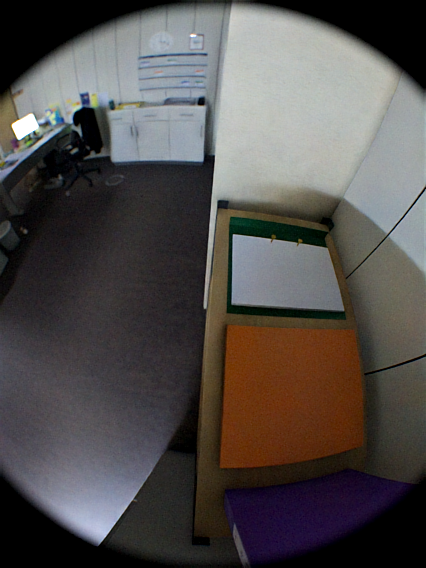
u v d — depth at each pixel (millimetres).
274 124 413
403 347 316
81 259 1579
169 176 2279
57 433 879
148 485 474
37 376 1048
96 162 2494
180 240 1751
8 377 979
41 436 832
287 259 527
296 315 460
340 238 612
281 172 540
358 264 515
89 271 1525
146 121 1858
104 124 1811
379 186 402
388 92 235
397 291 357
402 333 327
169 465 711
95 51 1029
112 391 1101
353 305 526
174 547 176
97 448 891
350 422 314
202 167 2439
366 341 447
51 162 2112
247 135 450
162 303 1442
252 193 620
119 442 940
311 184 559
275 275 497
